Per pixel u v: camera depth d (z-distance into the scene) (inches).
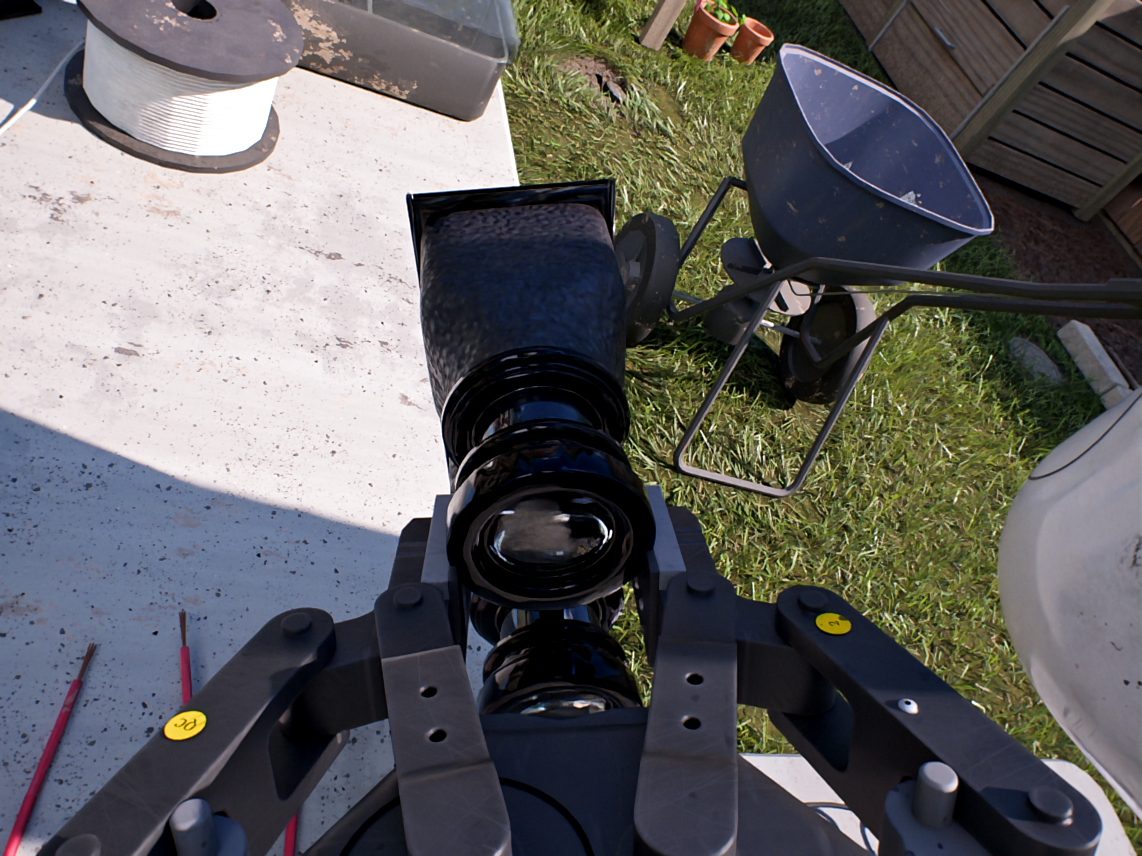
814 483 68.26
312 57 19.91
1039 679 9.20
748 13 132.76
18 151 14.99
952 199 59.92
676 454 61.12
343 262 16.81
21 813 9.29
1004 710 61.74
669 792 4.22
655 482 60.40
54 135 15.58
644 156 88.64
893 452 75.85
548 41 91.68
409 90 20.85
